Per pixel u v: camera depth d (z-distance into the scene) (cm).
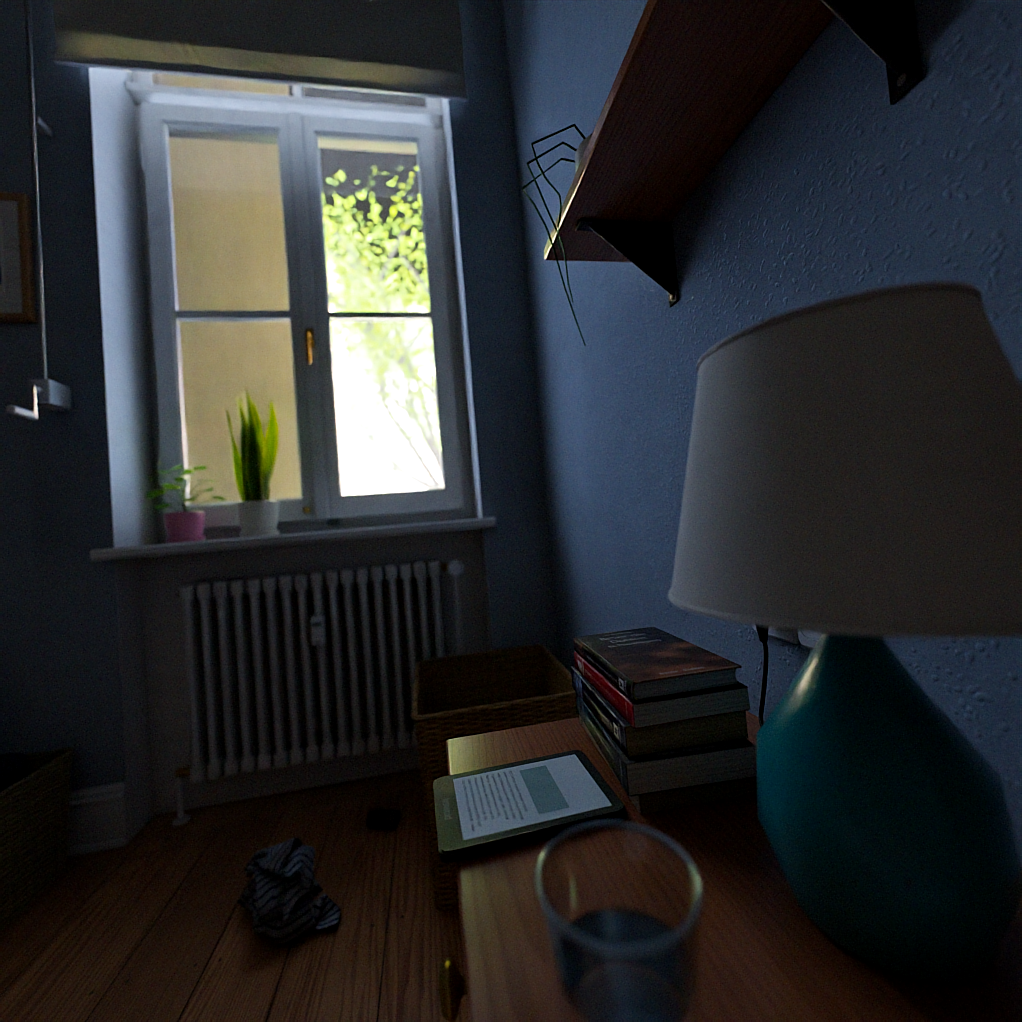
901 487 21.1
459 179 159.5
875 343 22.8
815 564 22.3
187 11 142.0
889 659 27.8
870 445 22.0
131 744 135.5
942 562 20.0
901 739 25.4
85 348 135.8
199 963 91.0
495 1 165.3
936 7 35.2
